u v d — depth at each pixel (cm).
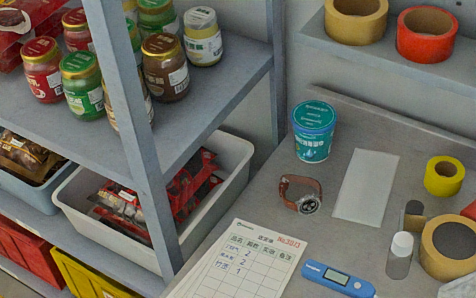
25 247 180.9
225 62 124.3
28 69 113.6
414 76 94.9
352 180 117.1
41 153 152.9
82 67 107.9
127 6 126.9
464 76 93.5
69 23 118.0
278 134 141.3
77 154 109.6
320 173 119.5
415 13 98.9
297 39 103.4
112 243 140.8
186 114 114.5
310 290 101.9
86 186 150.4
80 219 140.6
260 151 157.4
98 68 110.9
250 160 162.4
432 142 118.0
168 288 104.2
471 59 96.2
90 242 148.0
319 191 112.3
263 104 144.7
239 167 143.7
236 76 121.0
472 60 96.0
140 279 139.8
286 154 123.6
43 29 129.8
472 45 98.6
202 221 137.9
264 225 111.9
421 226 106.2
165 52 109.0
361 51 97.8
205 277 104.7
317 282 102.3
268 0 120.2
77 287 182.2
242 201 116.1
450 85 92.2
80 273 170.7
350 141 124.7
